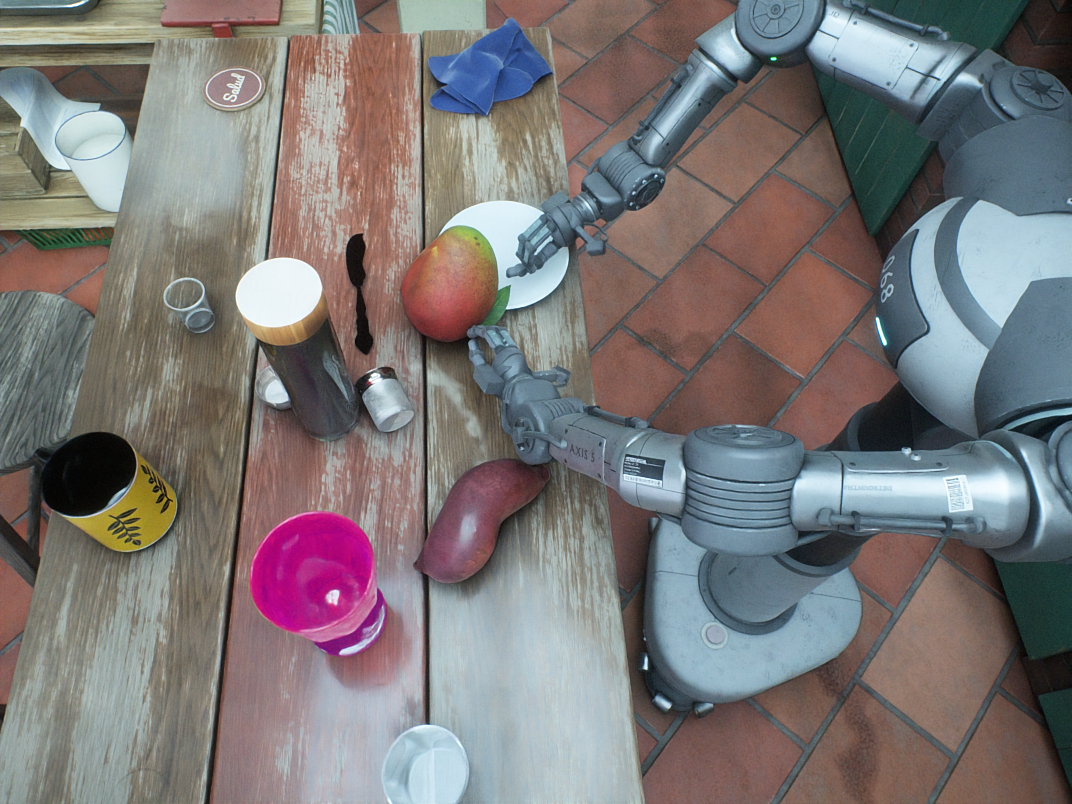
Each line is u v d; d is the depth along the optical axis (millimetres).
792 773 1587
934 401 673
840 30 781
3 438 1149
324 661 784
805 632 1456
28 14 1300
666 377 2004
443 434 902
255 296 697
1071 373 568
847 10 781
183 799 725
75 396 1183
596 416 715
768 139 2400
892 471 553
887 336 696
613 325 2074
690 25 2636
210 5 1311
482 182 1081
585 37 2598
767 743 1609
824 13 785
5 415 1166
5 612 1699
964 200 687
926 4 1889
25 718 755
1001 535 543
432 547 780
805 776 1582
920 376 670
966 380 637
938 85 740
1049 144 667
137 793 727
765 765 1590
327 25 1521
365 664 784
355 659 786
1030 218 640
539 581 826
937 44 748
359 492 868
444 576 776
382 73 1177
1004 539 545
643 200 929
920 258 674
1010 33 1637
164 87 1153
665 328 2073
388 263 1014
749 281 2150
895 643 1707
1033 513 539
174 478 871
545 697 772
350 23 1761
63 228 2070
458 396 926
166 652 785
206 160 1089
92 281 2103
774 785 1573
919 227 702
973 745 1616
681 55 2566
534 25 2620
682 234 2222
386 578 824
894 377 2018
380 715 762
